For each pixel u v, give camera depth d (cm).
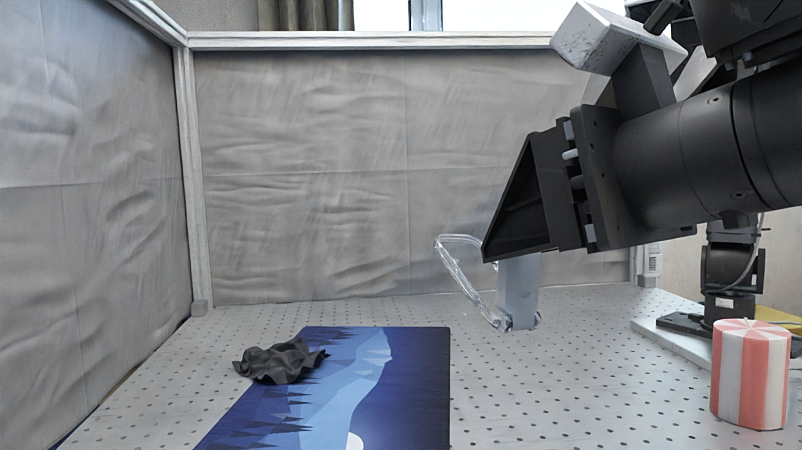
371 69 103.9
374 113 105.0
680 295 233.1
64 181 57.5
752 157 20.3
